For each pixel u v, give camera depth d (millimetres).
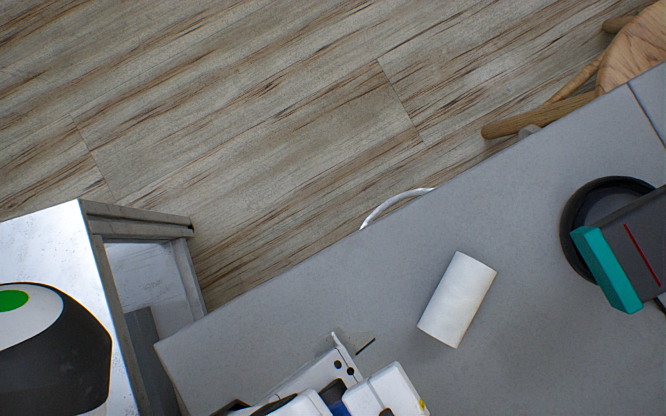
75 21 1561
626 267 612
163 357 780
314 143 1539
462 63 1547
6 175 1541
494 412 773
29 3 1565
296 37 1554
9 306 414
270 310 782
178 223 1402
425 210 787
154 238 1244
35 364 394
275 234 1527
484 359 776
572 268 782
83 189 1537
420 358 777
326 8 1557
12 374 387
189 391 777
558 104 1249
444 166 1533
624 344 776
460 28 1552
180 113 1546
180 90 1549
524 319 779
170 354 780
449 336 738
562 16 1551
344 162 1535
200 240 1527
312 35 1554
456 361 777
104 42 1557
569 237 759
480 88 1543
